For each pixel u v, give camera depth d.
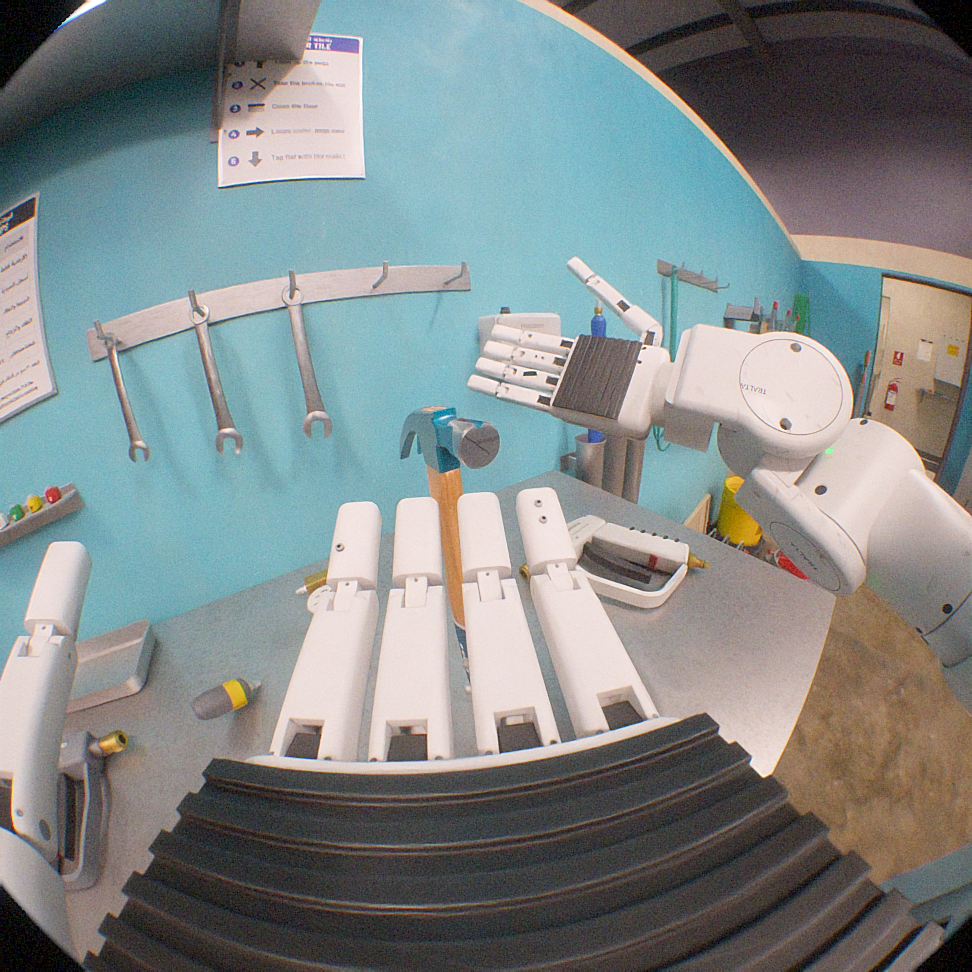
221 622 0.398
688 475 1.452
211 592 0.443
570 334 0.733
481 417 0.668
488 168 0.473
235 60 0.158
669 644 0.348
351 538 0.094
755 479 0.167
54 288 0.165
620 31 1.440
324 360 0.457
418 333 0.531
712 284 1.082
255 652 0.356
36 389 0.188
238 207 0.294
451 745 0.052
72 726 0.170
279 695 0.304
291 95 0.244
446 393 0.604
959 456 1.401
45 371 0.192
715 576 0.438
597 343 0.263
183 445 0.364
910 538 0.103
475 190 0.480
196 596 0.427
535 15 0.325
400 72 0.305
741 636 0.336
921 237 1.078
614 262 0.738
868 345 1.946
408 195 0.424
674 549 0.455
